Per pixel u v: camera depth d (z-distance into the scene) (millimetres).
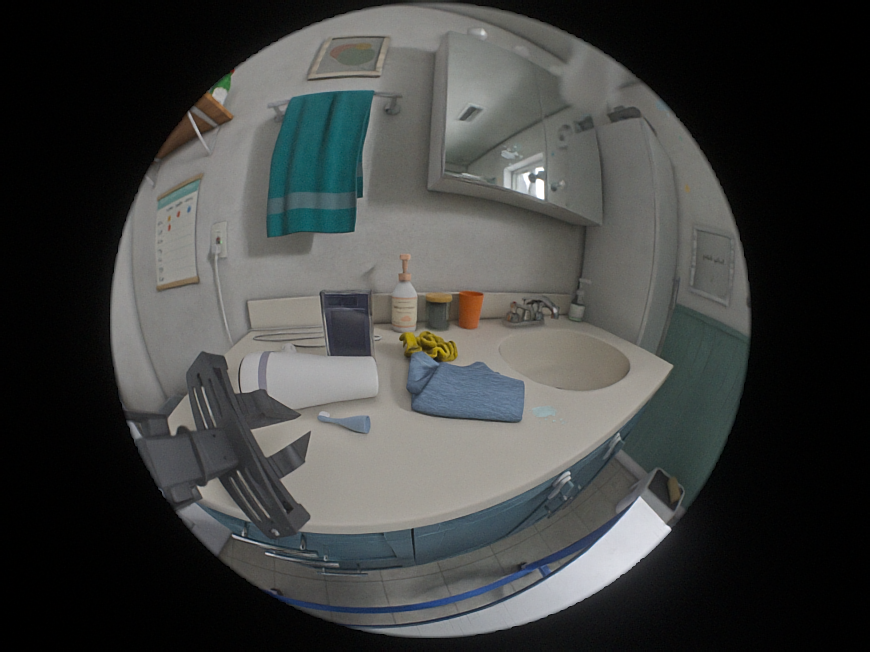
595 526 455
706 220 288
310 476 162
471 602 253
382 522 130
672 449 448
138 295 272
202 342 468
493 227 638
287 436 206
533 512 385
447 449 222
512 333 595
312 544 179
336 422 238
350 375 268
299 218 400
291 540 166
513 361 608
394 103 387
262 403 130
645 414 695
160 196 212
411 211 559
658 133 326
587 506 586
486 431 250
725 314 267
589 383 553
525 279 735
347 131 360
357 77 340
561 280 789
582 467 328
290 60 209
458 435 244
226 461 70
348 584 300
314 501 135
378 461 199
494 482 175
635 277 535
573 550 224
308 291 550
